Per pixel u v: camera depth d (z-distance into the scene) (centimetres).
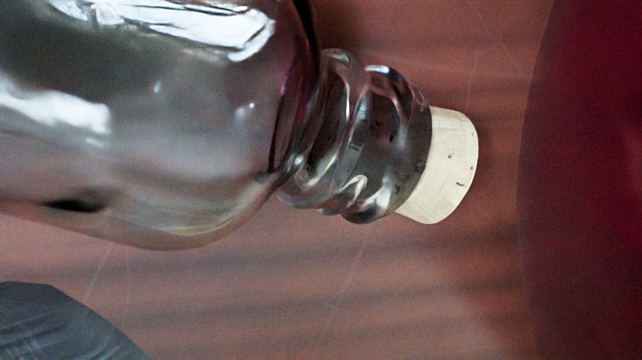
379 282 24.8
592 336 21.6
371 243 24.4
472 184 24.5
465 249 25.0
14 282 11.9
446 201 21.0
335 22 22.3
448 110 21.4
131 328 23.6
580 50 21.4
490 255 25.3
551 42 22.2
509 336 26.2
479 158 24.3
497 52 23.5
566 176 21.7
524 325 26.2
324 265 24.3
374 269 24.6
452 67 23.3
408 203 21.0
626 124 20.3
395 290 25.0
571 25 21.7
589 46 21.2
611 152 20.6
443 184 20.8
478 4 23.0
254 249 23.7
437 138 20.8
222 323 24.2
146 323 23.7
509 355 26.4
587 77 21.2
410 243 24.6
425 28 22.9
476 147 21.0
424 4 22.7
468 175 20.9
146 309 23.6
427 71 23.2
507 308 25.9
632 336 20.4
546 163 22.3
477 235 25.0
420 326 25.5
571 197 21.6
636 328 20.3
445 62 23.3
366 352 25.4
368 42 22.7
